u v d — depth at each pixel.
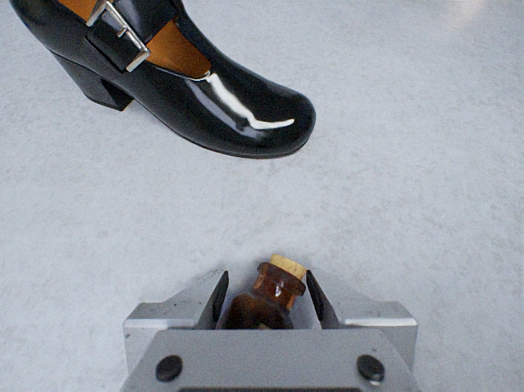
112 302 0.144
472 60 0.276
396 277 0.154
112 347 0.133
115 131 0.211
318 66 0.264
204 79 0.167
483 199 0.185
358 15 0.322
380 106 0.234
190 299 0.095
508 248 0.166
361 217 0.175
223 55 0.176
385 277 0.154
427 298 0.149
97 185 0.183
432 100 0.240
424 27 0.310
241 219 0.172
